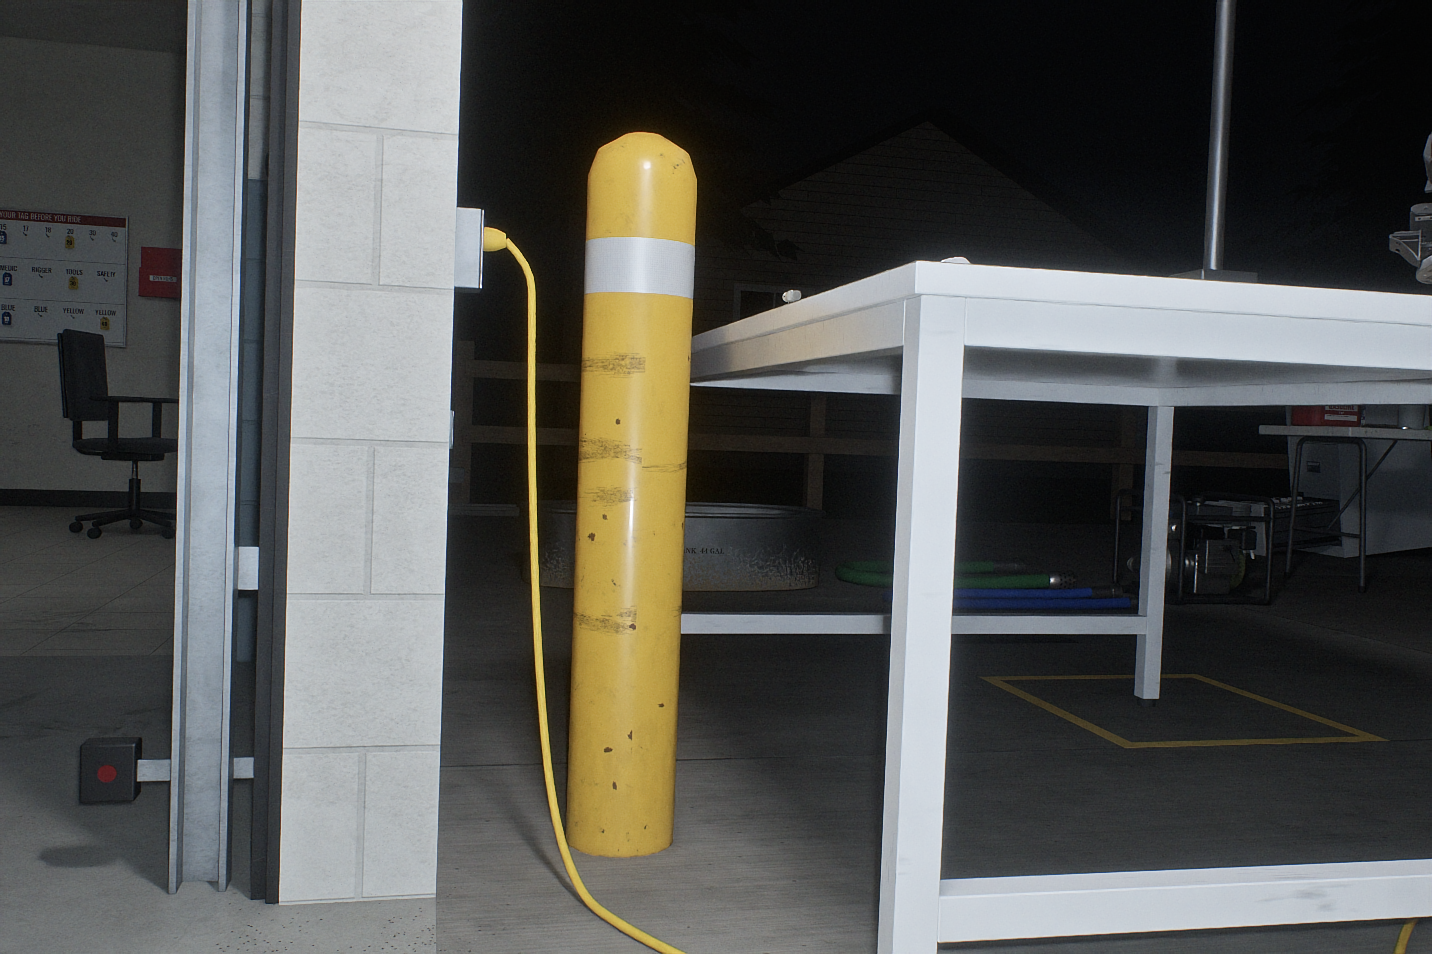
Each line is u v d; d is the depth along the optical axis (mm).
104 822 1913
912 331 1139
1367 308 1203
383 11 1603
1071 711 2938
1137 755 2554
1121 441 9749
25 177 7291
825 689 3080
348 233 1605
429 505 1644
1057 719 2850
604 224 1827
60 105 7317
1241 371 2146
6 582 4328
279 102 1600
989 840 1987
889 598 4584
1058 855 1928
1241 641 4065
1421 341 1229
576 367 8698
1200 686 3295
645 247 1813
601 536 1836
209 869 1696
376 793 1644
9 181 7272
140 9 6644
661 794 1872
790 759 2423
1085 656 3679
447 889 1697
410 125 1617
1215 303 1169
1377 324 1218
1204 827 2095
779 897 1714
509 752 2397
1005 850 1942
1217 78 1199
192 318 1643
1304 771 2478
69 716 2542
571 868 1699
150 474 7520
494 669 3169
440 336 1638
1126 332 1162
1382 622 4630
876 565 5551
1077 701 3051
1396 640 4210
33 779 2115
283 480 1605
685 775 2286
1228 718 2927
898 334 1176
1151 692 3018
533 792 2148
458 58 1627
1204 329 1179
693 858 1854
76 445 5795
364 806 1642
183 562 1630
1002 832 2029
